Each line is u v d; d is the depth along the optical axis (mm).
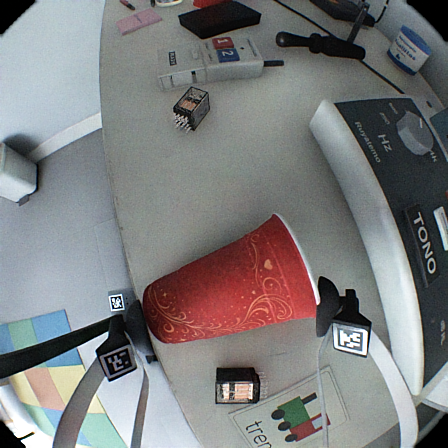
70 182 1004
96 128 1054
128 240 190
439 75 202
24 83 553
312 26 258
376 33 270
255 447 146
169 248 189
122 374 96
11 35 244
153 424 763
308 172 201
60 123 898
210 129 212
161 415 776
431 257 126
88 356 832
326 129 174
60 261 923
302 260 108
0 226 966
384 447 625
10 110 621
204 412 158
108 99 225
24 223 966
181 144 209
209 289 123
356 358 165
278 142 208
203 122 213
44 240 945
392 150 149
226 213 194
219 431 153
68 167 1023
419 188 143
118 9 289
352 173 162
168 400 794
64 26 428
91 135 1059
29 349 283
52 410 738
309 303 111
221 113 216
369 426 144
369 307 174
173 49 207
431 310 122
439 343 115
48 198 990
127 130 214
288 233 117
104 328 584
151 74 231
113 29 265
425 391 144
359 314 87
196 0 256
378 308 174
